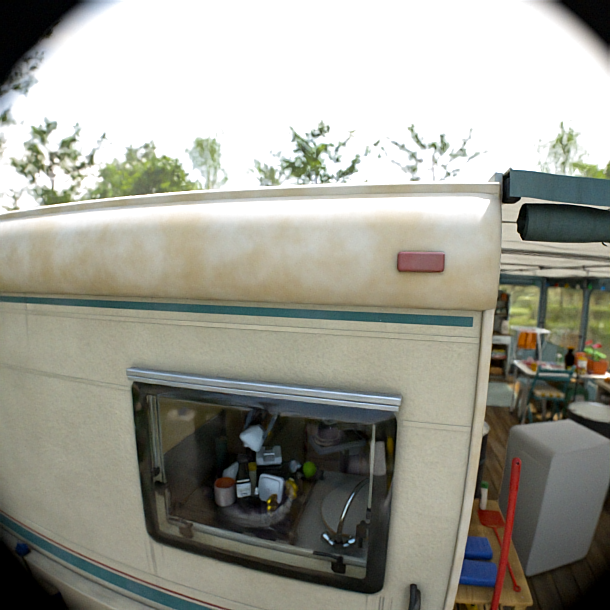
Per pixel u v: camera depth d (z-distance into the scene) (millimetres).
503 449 3470
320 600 886
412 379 767
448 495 774
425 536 797
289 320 821
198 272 791
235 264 763
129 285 856
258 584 928
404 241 676
